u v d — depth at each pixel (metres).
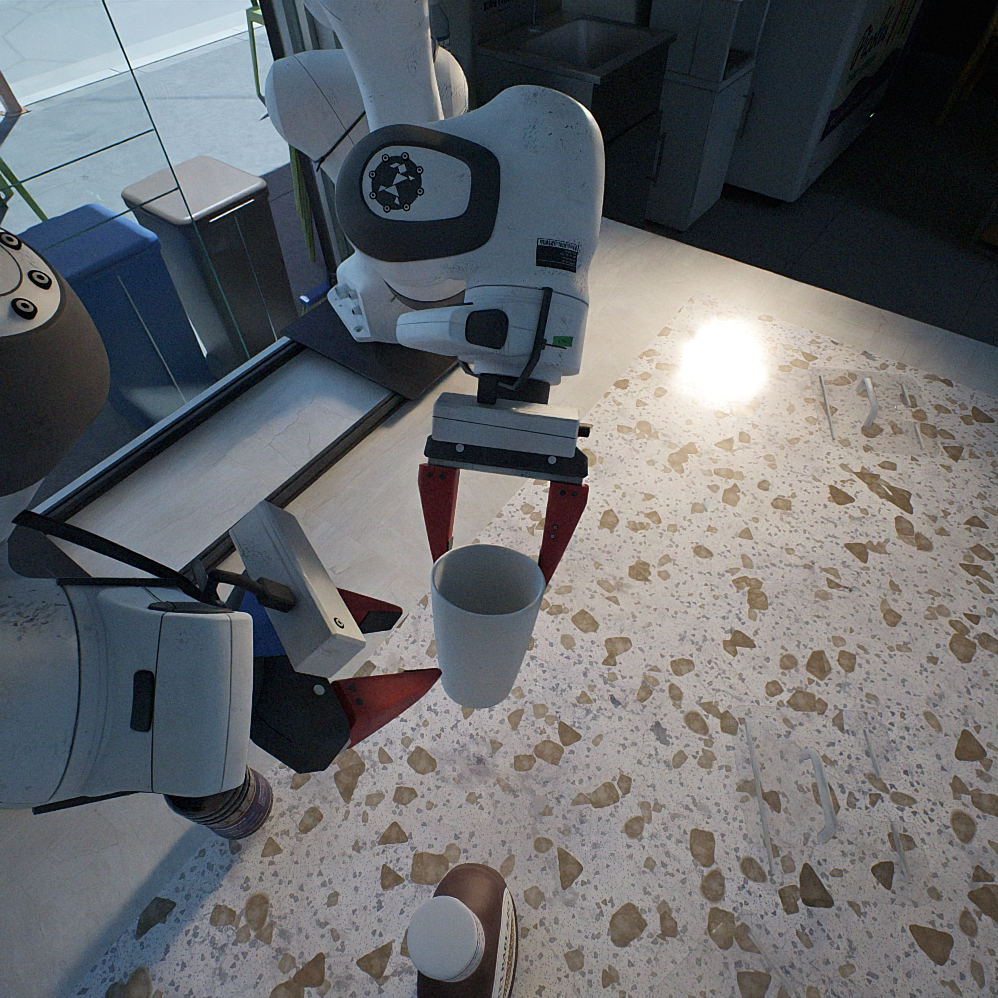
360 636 0.283
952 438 0.912
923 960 0.537
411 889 0.576
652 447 0.910
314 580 0.288
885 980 0.529
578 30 1.914
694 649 0.717
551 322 0.406
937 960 0.537
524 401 0.429
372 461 0.903
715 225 2.827
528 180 0.394
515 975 0.536
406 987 0.532
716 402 0.965
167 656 0.226
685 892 0.571
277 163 3.278
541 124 0.392
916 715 0.667
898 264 2.615
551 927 0.557
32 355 0.192
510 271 0.403
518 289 0.401
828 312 1.103
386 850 0.596
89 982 0.537
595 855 0.591
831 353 1.033
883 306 2.438
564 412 0.388
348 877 0.583
